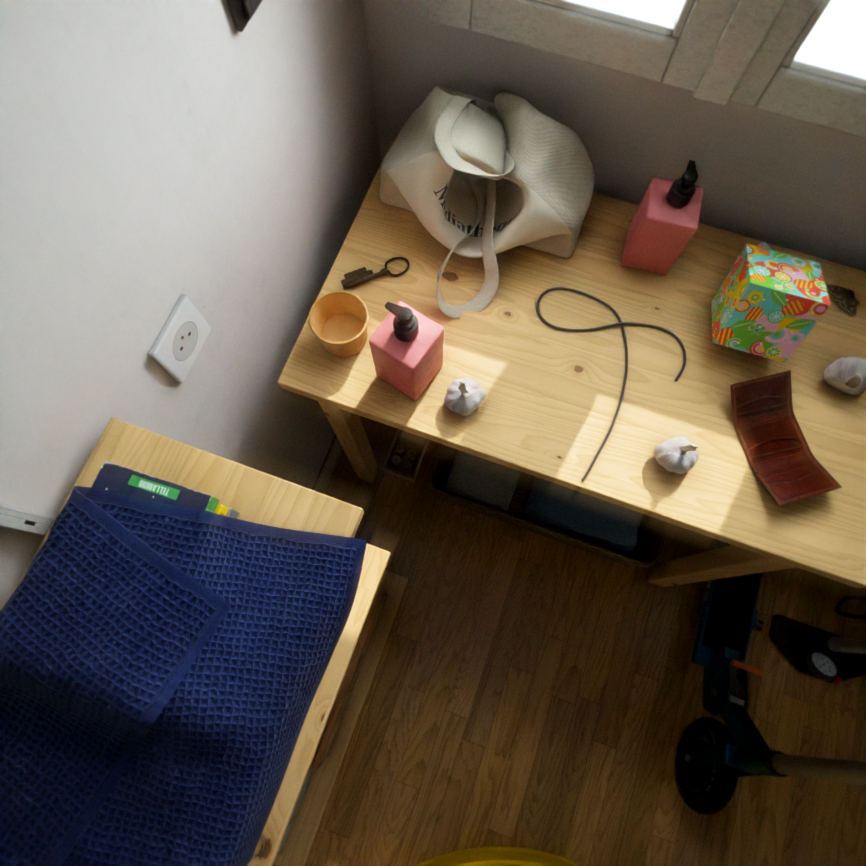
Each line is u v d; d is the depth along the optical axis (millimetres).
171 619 506
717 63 744
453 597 1553
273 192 832
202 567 529
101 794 509
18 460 545
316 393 931
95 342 590
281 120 788
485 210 977
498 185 1005
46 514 605
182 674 508
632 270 998
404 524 1610
